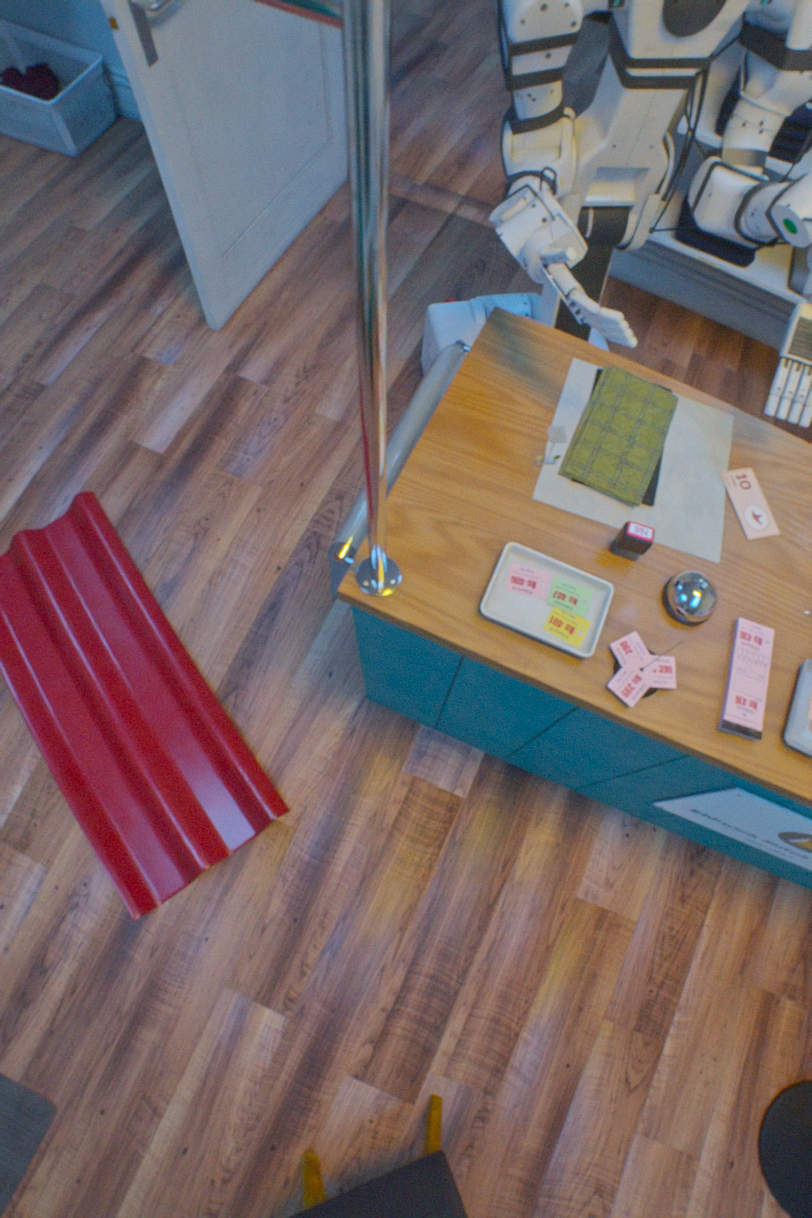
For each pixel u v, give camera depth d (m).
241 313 2.194
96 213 2.336
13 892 1.504
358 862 1.619
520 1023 1.513
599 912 1.622
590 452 0.974
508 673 0.893
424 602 0.889
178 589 1.825
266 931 1.540
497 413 1.007
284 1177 1.346
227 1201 1.318
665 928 1.618
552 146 1.017
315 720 1.734
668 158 1.070
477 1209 1.355
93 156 2.456
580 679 0.870
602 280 1.311
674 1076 1.489
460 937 1.576
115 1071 1.389
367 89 0.278
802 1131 1.444
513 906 1.612
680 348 2.308
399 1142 1.394
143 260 2.259
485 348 1.052
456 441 0.982
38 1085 1.361
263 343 2.152
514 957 1.568
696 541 0.958
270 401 2.070
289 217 2.222
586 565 0.929
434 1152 1.180
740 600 0.932
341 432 2.048
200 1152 1.347
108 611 1.778
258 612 1.823
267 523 1.919
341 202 2.440
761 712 0.858
